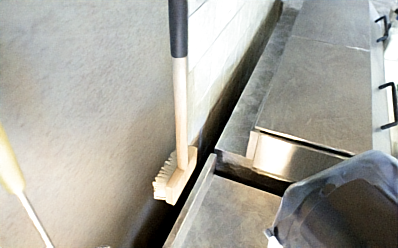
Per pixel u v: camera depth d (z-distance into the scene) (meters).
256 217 0.858
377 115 0.942
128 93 0.544
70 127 0.422
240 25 1.240
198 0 0.746
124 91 0.530
